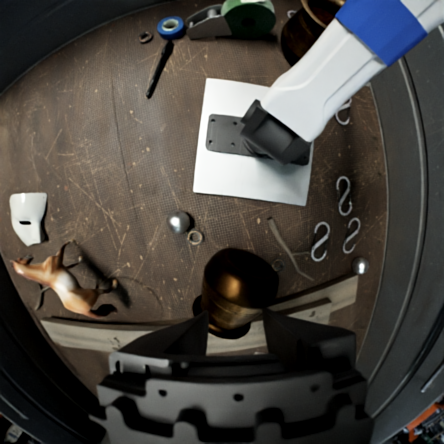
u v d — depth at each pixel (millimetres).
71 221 334
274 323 86
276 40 258
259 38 258
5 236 340
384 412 251
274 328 86
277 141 169
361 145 307
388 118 265
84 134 296
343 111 291
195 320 95
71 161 307
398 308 308
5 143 283
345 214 334
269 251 353
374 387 336
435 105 146
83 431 336
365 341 433
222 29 233
